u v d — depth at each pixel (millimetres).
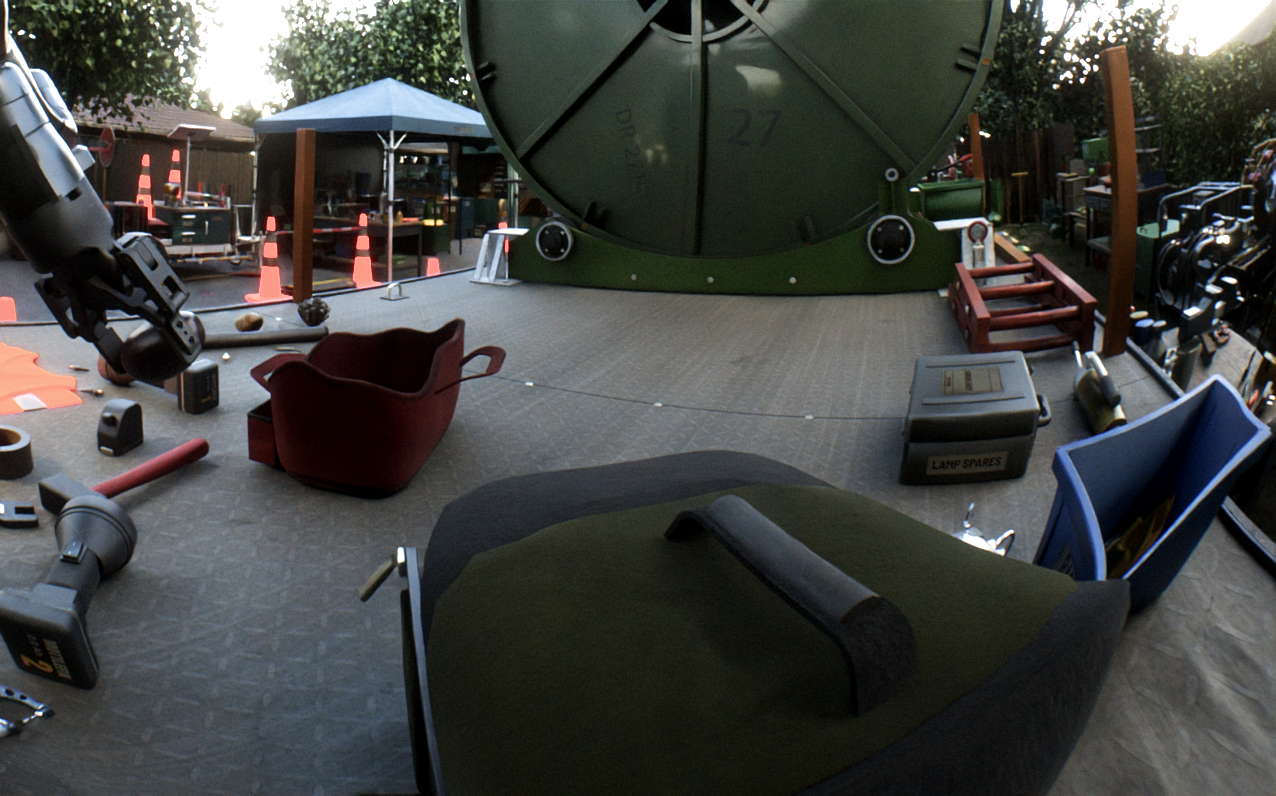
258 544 578
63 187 395
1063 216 5354
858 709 79
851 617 123
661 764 88
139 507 612
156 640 355
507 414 1063
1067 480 253
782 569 165
